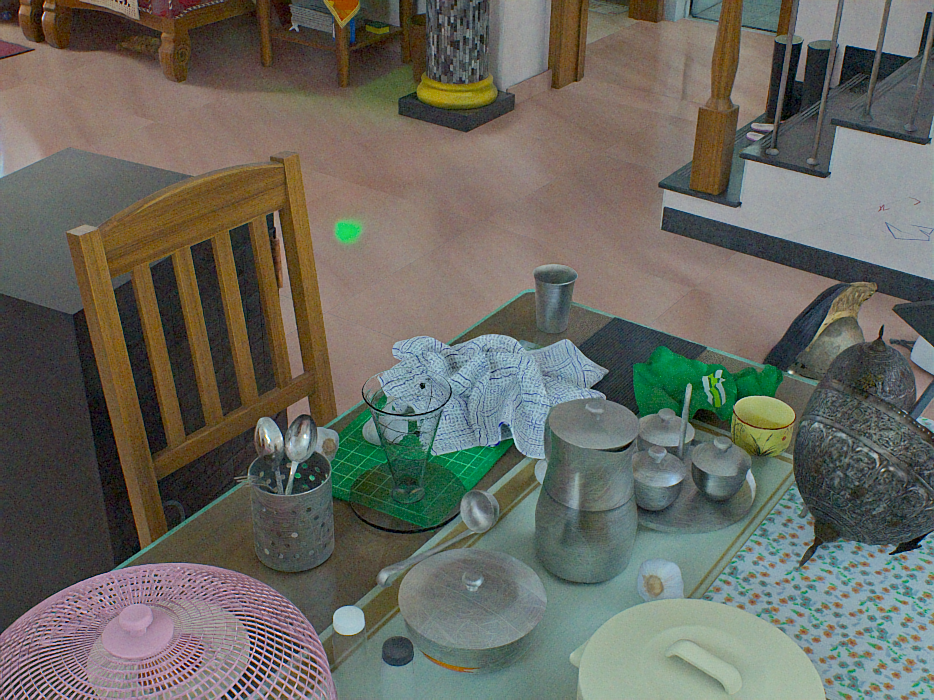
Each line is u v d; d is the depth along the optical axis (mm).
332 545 1472
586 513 1388
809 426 1466
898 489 1390
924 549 1504
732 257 3945
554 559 1434
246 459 2332
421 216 4175
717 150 3873
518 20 5093
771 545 1504
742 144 4353
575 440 1353
